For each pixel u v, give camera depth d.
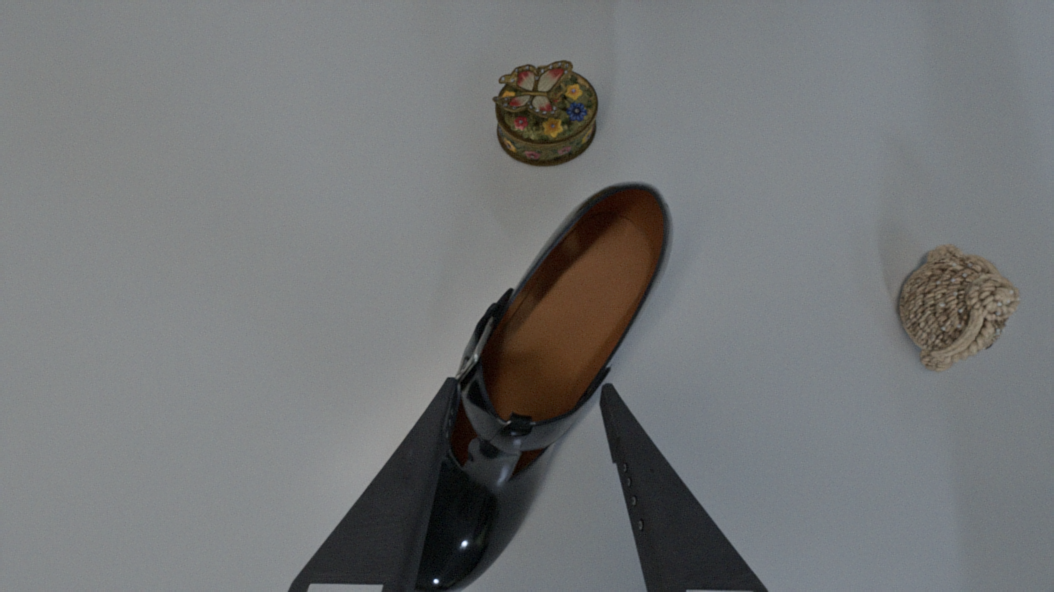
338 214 0.301
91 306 0.297
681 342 0.286
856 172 0.298
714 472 0.276
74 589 0.274
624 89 0.309
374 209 0.301
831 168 0.299
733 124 0.304
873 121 0.302
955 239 0.291
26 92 0.317
